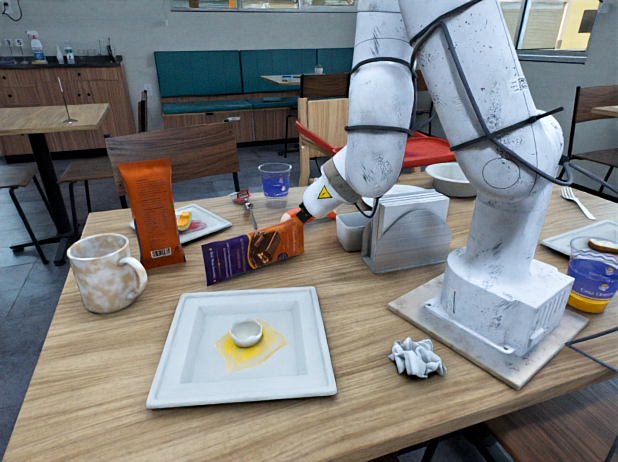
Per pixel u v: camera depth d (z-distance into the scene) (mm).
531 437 745
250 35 4509
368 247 734
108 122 4033
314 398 457
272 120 4422
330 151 1363
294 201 1000
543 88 3230
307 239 813
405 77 487
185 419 434
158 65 4288
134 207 643
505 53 351
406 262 703
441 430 435
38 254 2311
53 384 481
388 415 436
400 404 449
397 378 482
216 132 1533
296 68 4753
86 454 400
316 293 615
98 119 2019
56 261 2173
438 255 717
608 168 2849
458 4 350
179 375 474
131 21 4106
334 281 673
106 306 592
